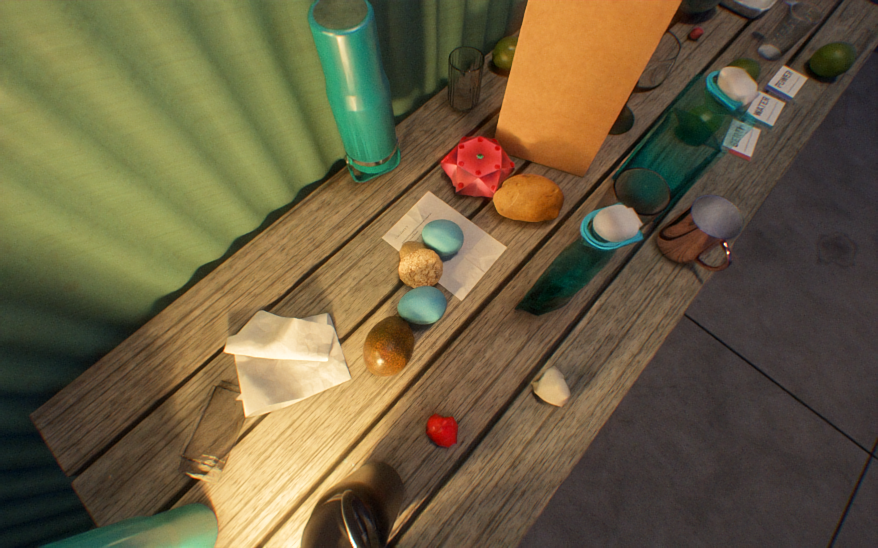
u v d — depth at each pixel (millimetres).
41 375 534
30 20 305
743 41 832
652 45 483
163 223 516
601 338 581
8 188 361
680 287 614
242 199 594
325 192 677
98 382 551
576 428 533
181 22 377
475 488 504
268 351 544
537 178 606
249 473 508
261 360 562
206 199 550
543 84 576
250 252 631
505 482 507
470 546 479
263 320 577
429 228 576
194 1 384
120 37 357
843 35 842
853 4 882
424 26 645
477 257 630
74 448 518
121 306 552
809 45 829
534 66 558
